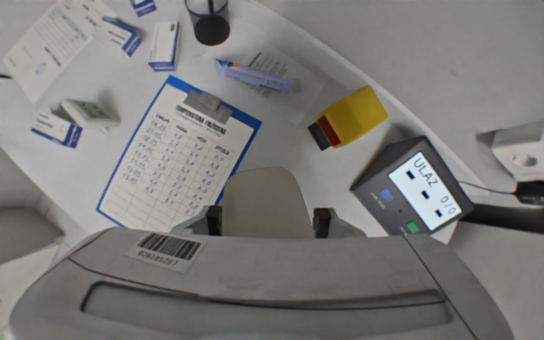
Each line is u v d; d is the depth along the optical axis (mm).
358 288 74
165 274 79
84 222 369
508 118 256
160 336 53
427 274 77
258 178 151
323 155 436
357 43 345
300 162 429
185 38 420
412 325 59
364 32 315
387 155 411
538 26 142
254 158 419
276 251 95
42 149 365
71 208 367
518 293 289
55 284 60
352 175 441
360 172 444
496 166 352
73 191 370
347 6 289
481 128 311
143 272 78
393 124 458
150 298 69
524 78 194
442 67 275
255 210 148
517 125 252
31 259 840
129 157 386
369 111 289
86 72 389
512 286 307
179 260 86
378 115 292
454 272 75
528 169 254
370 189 403
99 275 73
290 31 394
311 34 392
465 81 265
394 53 314
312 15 346
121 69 399
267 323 64
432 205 369
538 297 253
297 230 144
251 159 418
